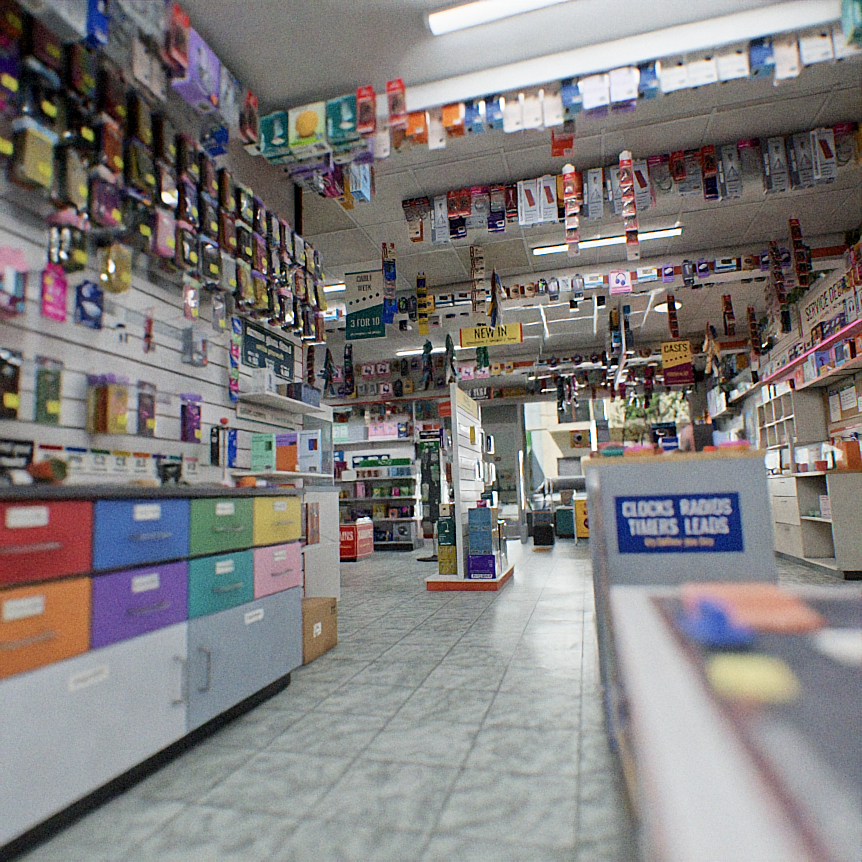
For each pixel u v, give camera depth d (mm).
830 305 5250
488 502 5005
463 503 4990
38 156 1681
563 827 1333
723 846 273
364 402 7738
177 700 1726
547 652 2826
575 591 4546
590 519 1974
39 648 1307
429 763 1686
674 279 5021
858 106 3126
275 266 3003
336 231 4396
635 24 1967
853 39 1781
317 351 7906
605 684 1839
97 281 1893
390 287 4286
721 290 6021
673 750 378
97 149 1938
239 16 1877
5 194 1761
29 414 1794
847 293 4903
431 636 3243
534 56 2100
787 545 5702
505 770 1625
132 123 2102
